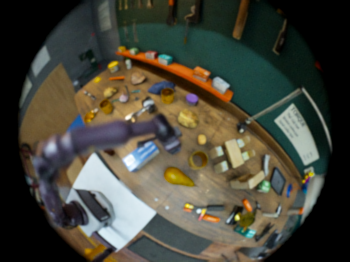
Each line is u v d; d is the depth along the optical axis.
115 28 0.578
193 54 0.477
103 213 0.273
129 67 0.781
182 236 0.816
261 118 0.459
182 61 0.560
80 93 0.653
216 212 0.346
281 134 0.389
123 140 0.176
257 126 0.509
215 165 0.436
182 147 0.494
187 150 0.488
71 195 0.211
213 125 0.561
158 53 0.611
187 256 0.590
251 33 0.197
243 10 0.112
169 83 0.638
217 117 0.588
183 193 0.394
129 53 0.694
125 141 0.184
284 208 0.257
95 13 0.363
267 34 0.144
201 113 0.593
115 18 0.450
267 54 0.217
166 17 0.338
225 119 0.586
